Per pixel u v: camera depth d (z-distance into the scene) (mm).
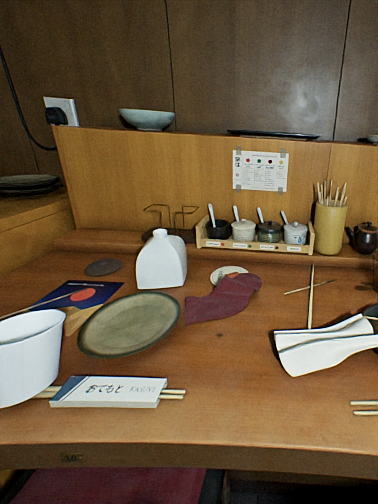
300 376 377
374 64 770
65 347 403
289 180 708
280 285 591
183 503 438
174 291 546
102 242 680
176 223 689
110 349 387
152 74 788
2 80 804
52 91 810
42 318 367
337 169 696
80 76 794
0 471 655
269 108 817
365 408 340
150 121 695
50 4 737
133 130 705
